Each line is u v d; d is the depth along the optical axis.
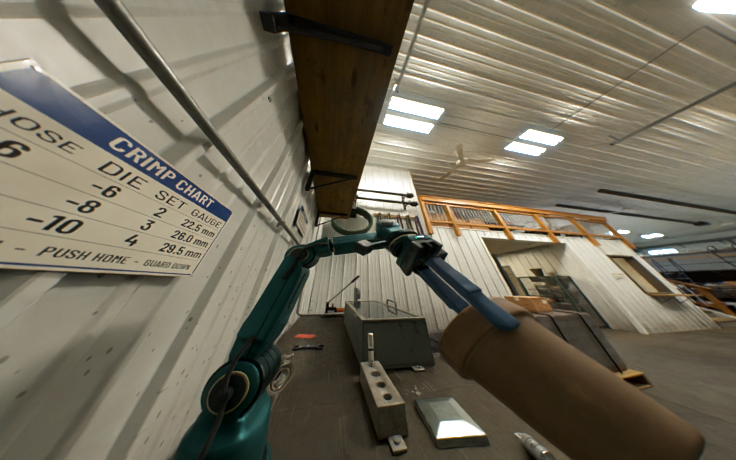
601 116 3.117
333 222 2.669
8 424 0.123
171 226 0.211
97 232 0.146
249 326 0.207
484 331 0.125
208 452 0.143
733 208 6.811
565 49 2.231
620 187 5.386
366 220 3.254
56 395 0.146
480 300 0.134
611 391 0.087
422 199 3.814
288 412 0.331
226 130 0.291
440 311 2.455
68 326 0.149
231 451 0.147
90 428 0.172
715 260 5.408
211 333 0.335
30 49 0.116
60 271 0.130
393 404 0.301
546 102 2.880
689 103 2.874
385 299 2.400
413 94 2.766
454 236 3.477
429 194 5.865
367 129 0.802
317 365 0.521
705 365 1.802
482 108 2.987
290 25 0.373
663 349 2.244
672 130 3.392
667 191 5.602
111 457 0.189
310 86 0.628
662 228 9.264
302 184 0.980
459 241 3.417
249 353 0.196
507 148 3.822
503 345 0.117
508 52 2.263
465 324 0.135
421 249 0.189
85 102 0.131
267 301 0.226
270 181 0.508
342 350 0.639
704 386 1.428
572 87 2.661
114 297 0.177
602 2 1.852
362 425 0.302
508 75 2.513
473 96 2.796
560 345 0.112
